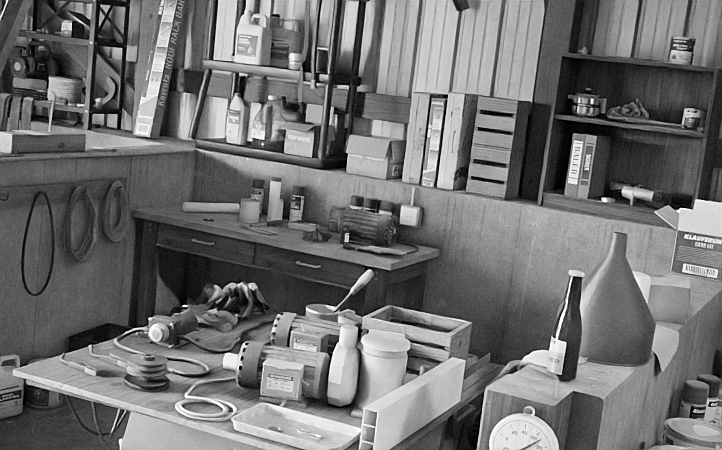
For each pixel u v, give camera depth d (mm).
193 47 6278
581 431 2119
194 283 5847
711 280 3541
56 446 4456
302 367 2877
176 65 6347
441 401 2984
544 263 4999
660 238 4739
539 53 5324
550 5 5088
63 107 6289
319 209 5532
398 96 5685
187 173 5816
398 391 2752
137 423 3053
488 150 5088
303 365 2893
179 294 5950
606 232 4849
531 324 5058
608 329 2326
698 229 3543
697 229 3545
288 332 3313
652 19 5049
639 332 2338
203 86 5823
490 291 5138
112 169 5254
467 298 5197
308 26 5450
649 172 5062
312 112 5769
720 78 4668
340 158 5678
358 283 3521
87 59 6557
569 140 5226
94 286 5289
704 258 3556
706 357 3368
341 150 5889
